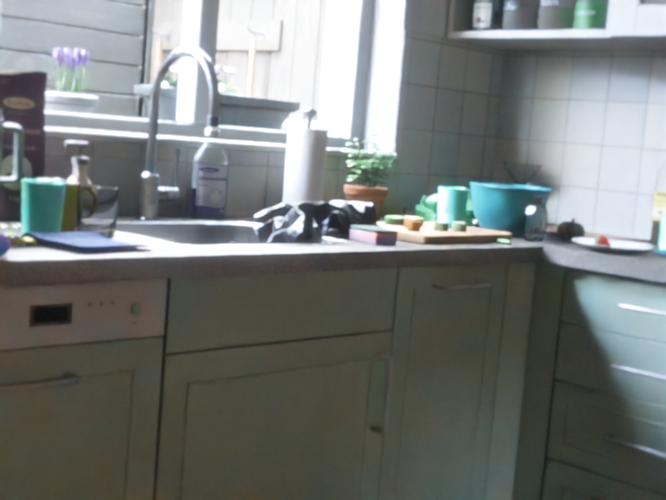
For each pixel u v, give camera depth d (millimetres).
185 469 1914
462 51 3222
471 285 2386
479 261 2396
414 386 2353
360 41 3086
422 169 3162
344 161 2922
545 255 2566
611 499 2497
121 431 1802
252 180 2693
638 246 2626
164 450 1874
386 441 2309
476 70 3284
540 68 3286
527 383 2656
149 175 2354
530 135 3315
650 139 3031
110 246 1775
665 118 2998
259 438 2036
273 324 2022
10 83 2051
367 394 2244
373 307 2220
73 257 1655
